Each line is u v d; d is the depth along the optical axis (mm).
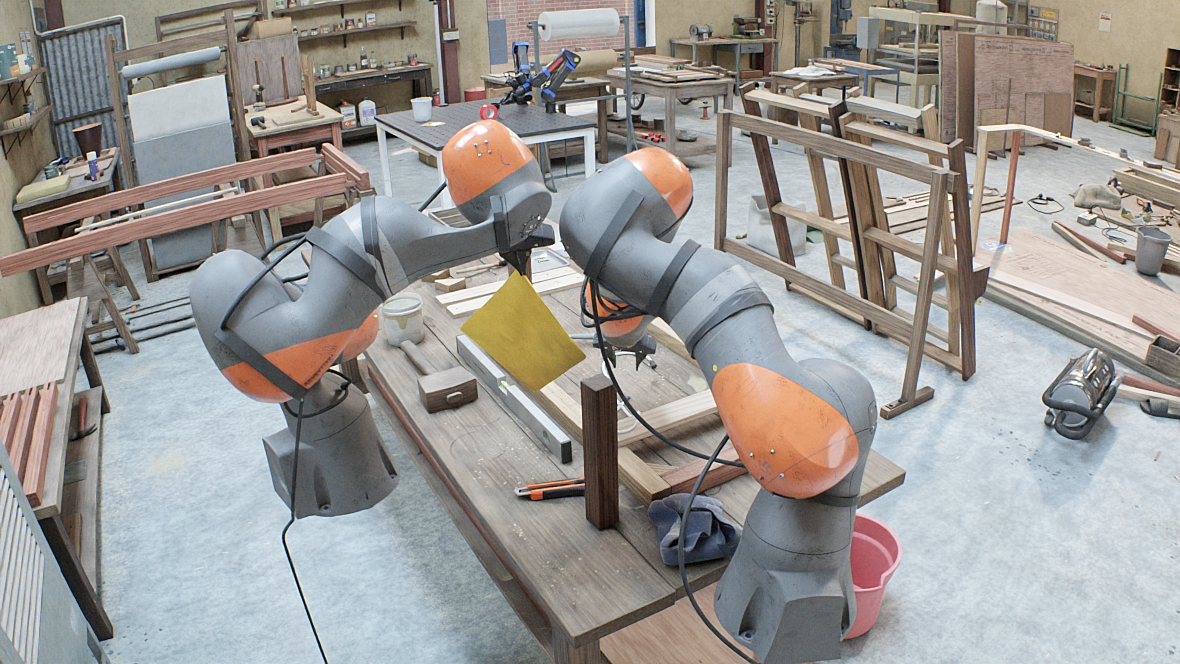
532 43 15684
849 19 10872
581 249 1120
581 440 1685
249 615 2203
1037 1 10787
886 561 2097
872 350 3634
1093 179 6769
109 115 6215
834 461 978
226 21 4457
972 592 2171
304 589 2319
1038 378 3314
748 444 1009
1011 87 7404
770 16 10588
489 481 1586
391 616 2224
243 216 3884
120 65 6084
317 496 1484
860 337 3761
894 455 2860
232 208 3883
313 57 8047
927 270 2862
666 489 1476
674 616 1878
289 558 1454
